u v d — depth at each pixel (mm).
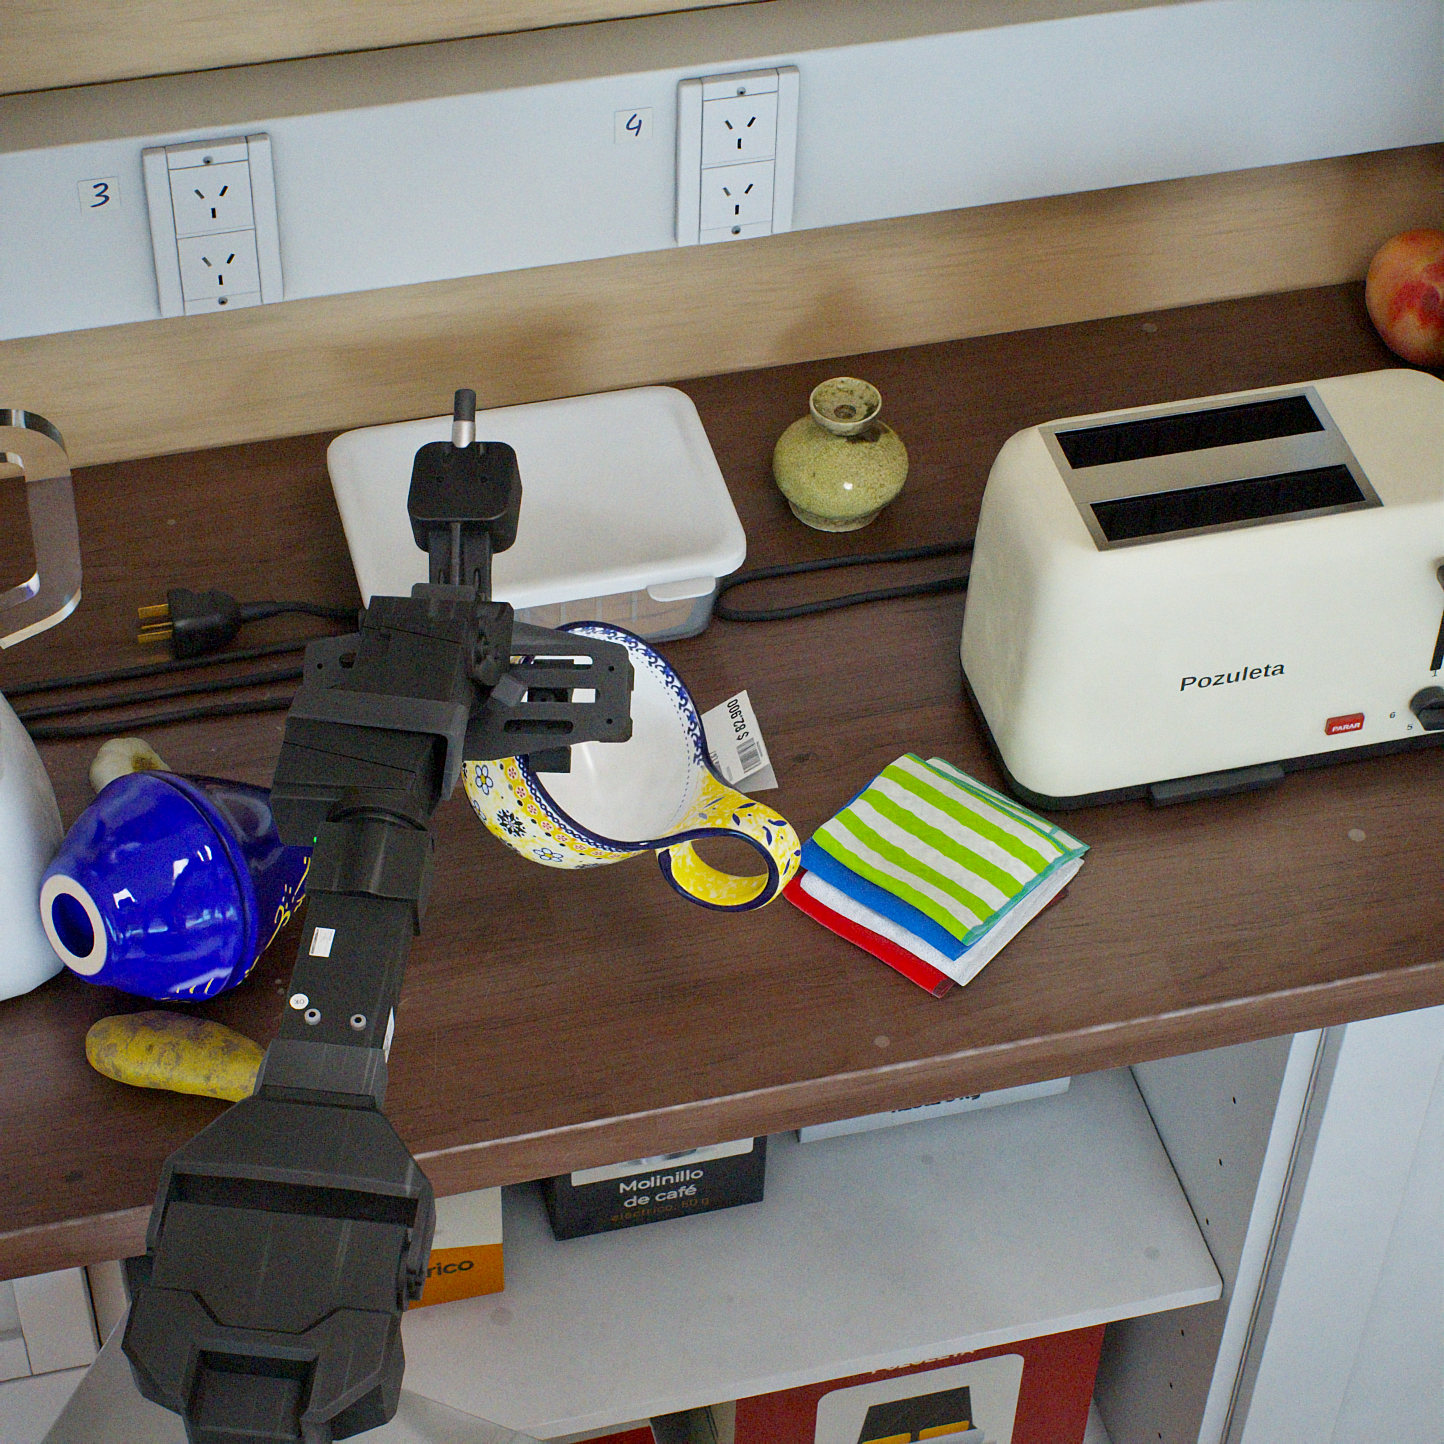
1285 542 1780
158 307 1935
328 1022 1280
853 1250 2148
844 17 1949
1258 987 1802
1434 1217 2099
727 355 2152
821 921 1822
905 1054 1764
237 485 2067
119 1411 1680
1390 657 1854
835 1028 1775
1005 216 2128
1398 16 2015
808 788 1898
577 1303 2114
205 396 2067
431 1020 1772
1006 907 1813
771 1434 2239
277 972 1792
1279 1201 2062
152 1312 1190
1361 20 2010
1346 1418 2256
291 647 1960
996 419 2130
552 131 1917
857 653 1976
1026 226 2138
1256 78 2021
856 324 2161
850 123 1967
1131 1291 2131
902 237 2118
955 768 1908
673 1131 1748
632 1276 2130
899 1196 2179
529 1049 1760
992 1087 1793
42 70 1872
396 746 1351
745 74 1918
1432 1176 2063
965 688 1958
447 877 1843
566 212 1961
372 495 1949
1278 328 2203
